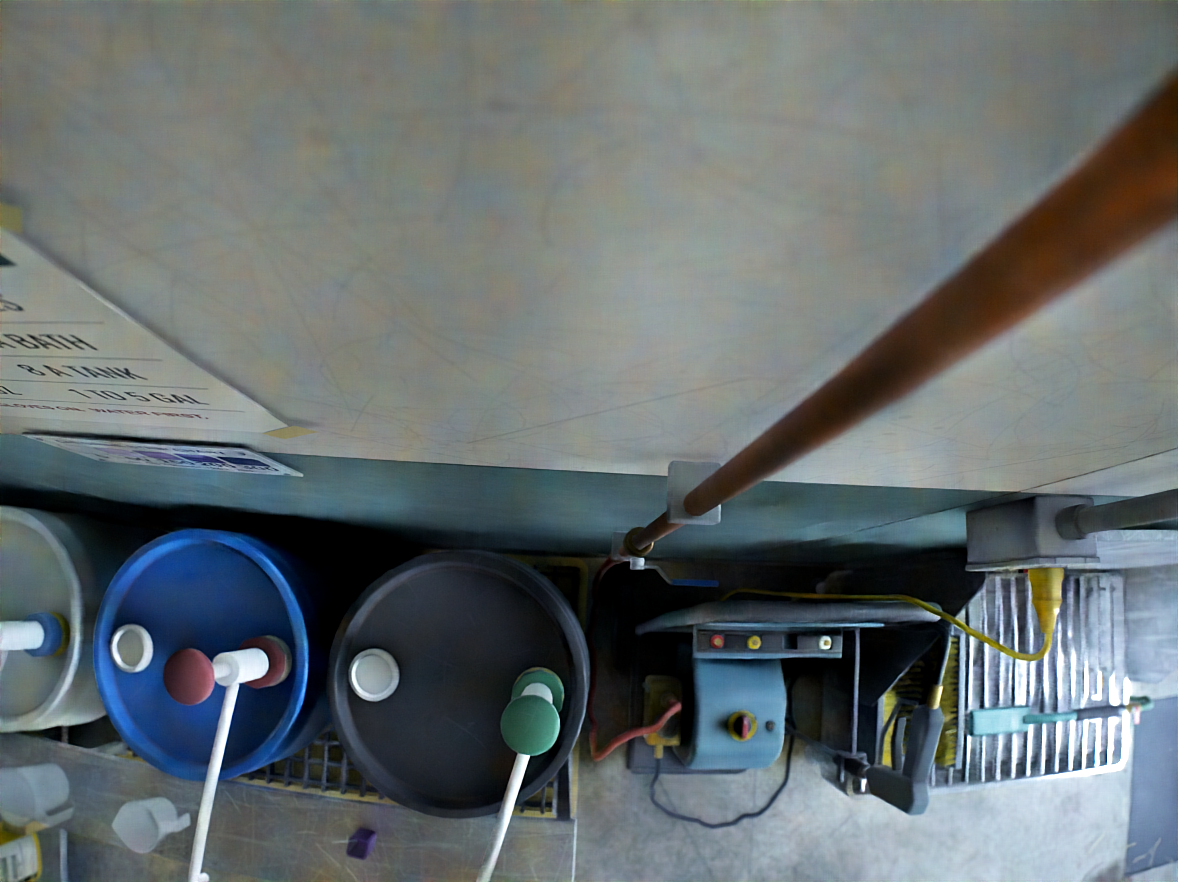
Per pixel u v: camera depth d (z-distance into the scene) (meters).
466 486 0.600
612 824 1.543
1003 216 0.138
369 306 0.215
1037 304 0.098
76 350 0.252
